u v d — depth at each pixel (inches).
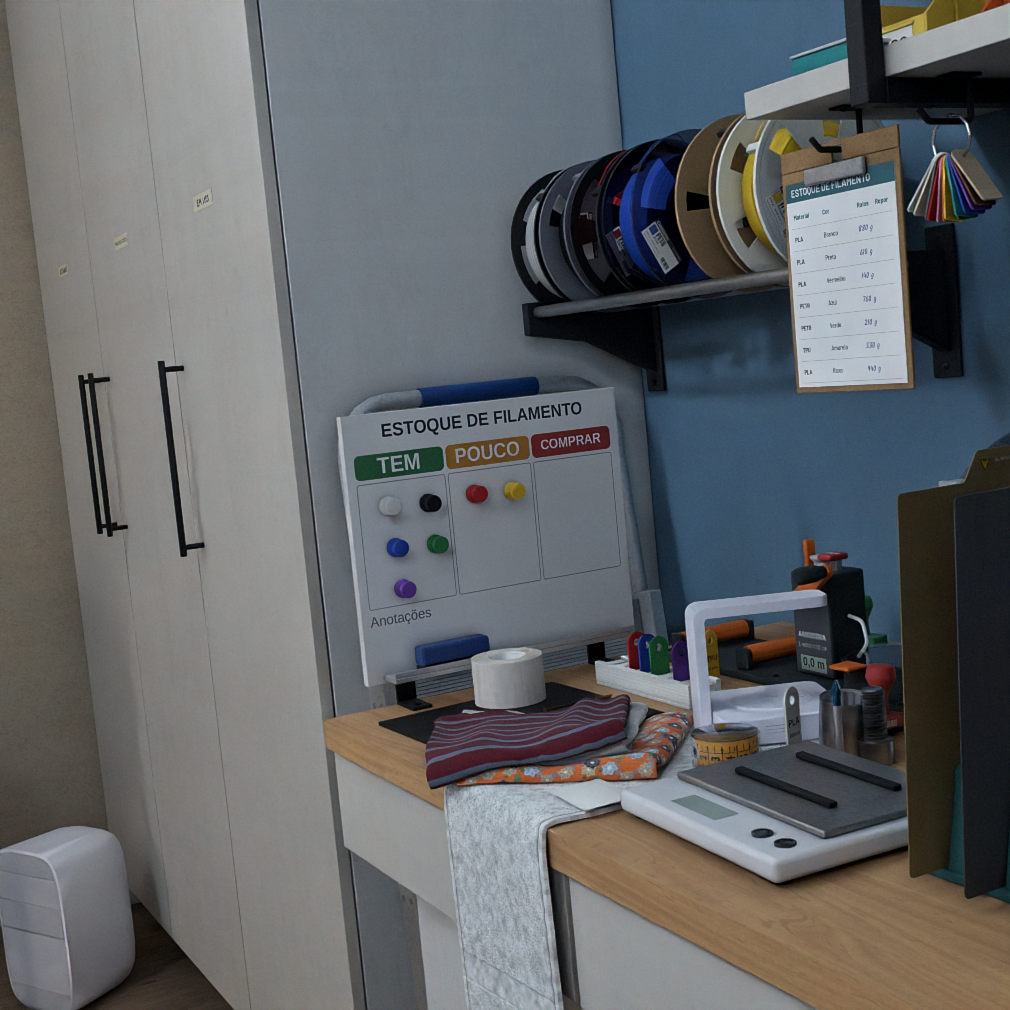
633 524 79.63
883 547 66.28
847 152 51.60
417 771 53.01
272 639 78.79
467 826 48.85
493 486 64.18
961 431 61.13
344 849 74.25
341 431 60.57
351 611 73.79
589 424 66.48
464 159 75.81
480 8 75.89
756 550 74.70
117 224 96.72
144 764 110.91
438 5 74.71
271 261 71.08
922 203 48.53
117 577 110.73
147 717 107.93
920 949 33.42
